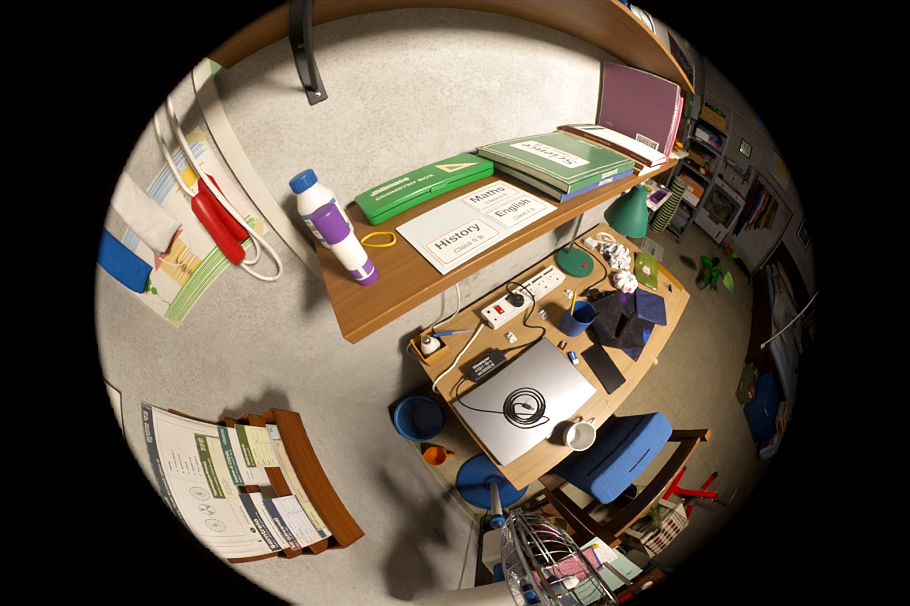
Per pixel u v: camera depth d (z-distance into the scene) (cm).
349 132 20.5
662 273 68.1
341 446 50.9
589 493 32.5
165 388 10.2
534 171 23.6
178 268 14.4
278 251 26.5
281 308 33.5
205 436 13.2
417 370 94.0
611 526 22.5
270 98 10.3
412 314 60.1
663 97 16.2
